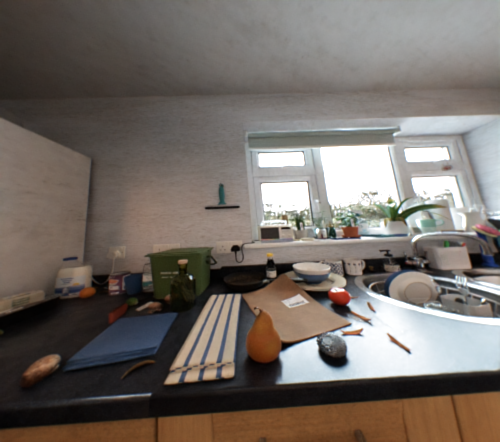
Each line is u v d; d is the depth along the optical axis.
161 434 0.250
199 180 0.938
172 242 0.880
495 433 0.259
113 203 0.907
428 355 0.293
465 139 1.255
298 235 1.026
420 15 0.681
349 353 0.306
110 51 0.761
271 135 1.093
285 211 4.617
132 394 0.246
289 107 1.025
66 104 0.999
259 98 1.032
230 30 0.702
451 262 0.798
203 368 0.278
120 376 0.279
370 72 0.926
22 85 0.908
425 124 1.115
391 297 0.619
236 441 0.254
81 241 0.825
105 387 0.260
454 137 1.272
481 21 0.711
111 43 0.729
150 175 0.937
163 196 0.919
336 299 0.478
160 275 0.604
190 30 0.695
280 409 0.259
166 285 0.601
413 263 0.810
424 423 0.259
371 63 0.875
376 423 0.262
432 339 0.332
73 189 0.806
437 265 0.812
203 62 0.829
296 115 1.017
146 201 0.913
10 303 0.484
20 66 0.808
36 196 0.663
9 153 0.596
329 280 0.690
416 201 1.190
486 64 0.911
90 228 0.883
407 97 1.054
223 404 0.241
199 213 0.908
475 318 0.394
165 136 0.978
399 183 1.210
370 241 0.866
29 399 0.246
